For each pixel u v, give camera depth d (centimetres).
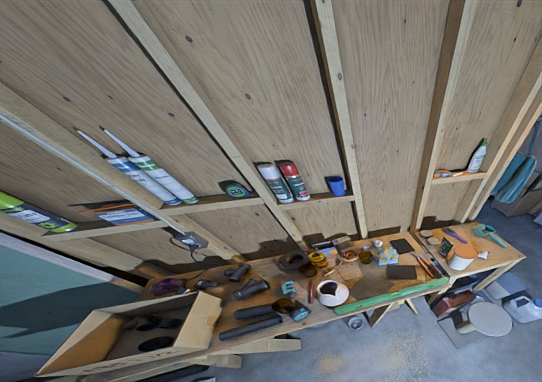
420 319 152.7
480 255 113.4
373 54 58.1
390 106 71.4
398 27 54.8
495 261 114.3
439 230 136.8
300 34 50.6
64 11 39.0
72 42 42.1
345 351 134.2
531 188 256.4
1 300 76.2
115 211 67.5
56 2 38.1
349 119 71.1
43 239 68.2
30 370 114.4
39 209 63.8
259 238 108.8
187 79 47.1
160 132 58.8
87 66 45.2
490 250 121.6
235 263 110.0
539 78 71.7
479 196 131.4
